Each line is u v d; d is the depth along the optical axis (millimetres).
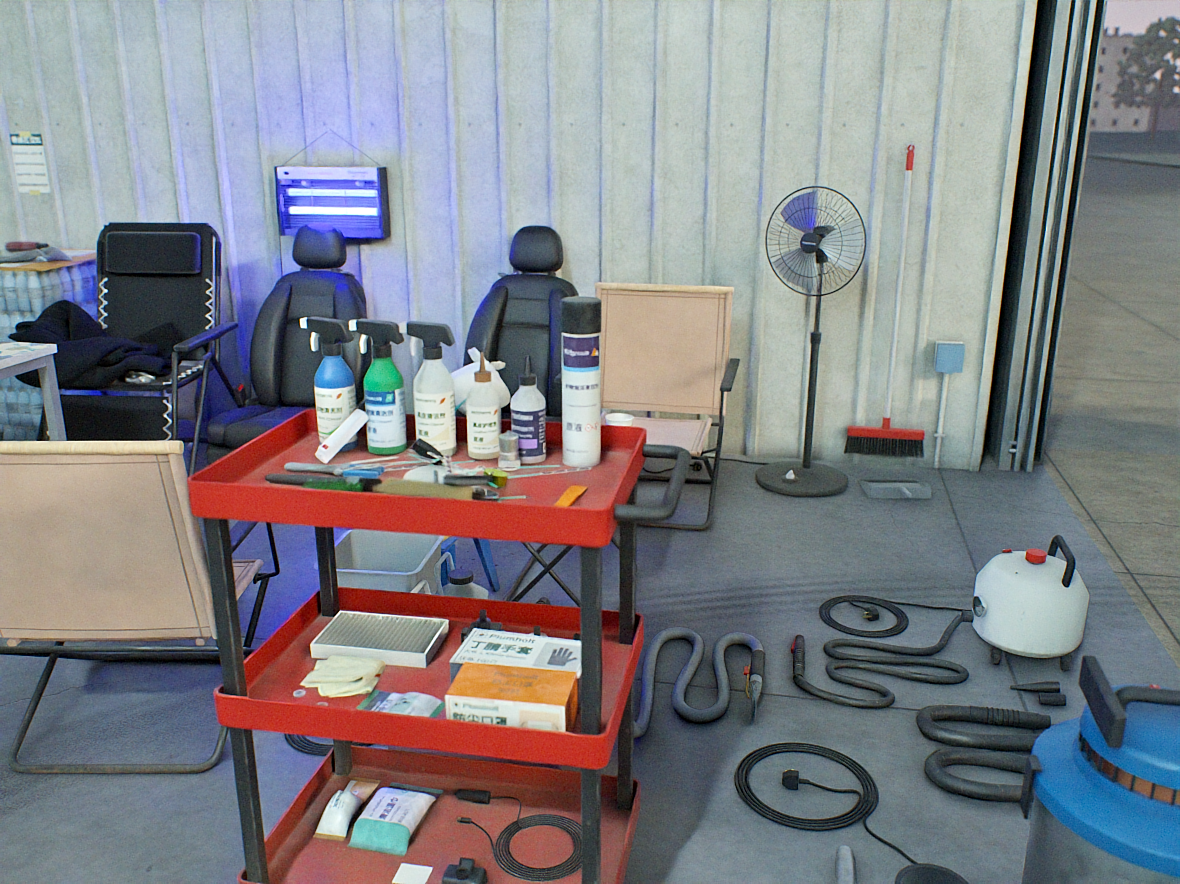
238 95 4540
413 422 1896
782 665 2787
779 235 3926
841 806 2212
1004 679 2717
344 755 2107
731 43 4060
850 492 4094
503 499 1594
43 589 2201
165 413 3922
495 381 4029
